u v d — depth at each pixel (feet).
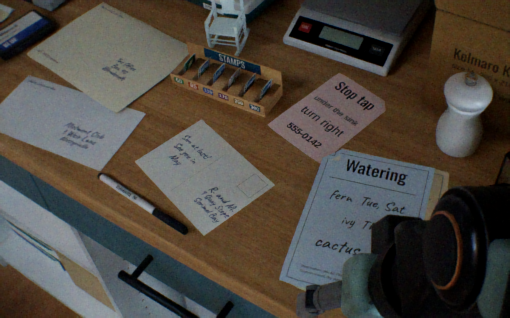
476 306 0.712
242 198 2.366
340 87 2.725
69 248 4.098
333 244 2.192
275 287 2.106
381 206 2.282
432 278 0.762
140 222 2.331
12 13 3.347
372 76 2.759
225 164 2.485
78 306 4.948
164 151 2.557
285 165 2.459
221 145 2.554
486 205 0.711
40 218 4.284
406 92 2.676
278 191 2.377
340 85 2.734
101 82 2.858
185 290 2.670
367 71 2.784
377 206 2.283
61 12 3.301
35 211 4.329
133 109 2.738
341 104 2.655
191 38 3.041
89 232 2.920
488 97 2.189
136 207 2.379
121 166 2.524
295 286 2.100
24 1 3.416
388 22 2.804
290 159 2.478
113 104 2.751
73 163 2.556
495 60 2.254
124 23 3.156
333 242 2.198
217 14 3.156
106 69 2.918
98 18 3.207
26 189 3.076
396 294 0.971
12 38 3.097
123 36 3.082
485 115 2.463
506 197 0.728
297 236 2.226
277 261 2.174
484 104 2.185
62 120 2.728
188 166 2.494
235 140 2.569
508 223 0.699
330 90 2.718
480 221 0.702
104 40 3.073
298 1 3.176
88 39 3.091
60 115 2.750
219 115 2.672
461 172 2.364
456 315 0.893
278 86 2.666
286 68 2.838
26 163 2.618
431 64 2.448
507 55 2.209
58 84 2.895
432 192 2.308
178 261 2.470
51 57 3.020
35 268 5.219
